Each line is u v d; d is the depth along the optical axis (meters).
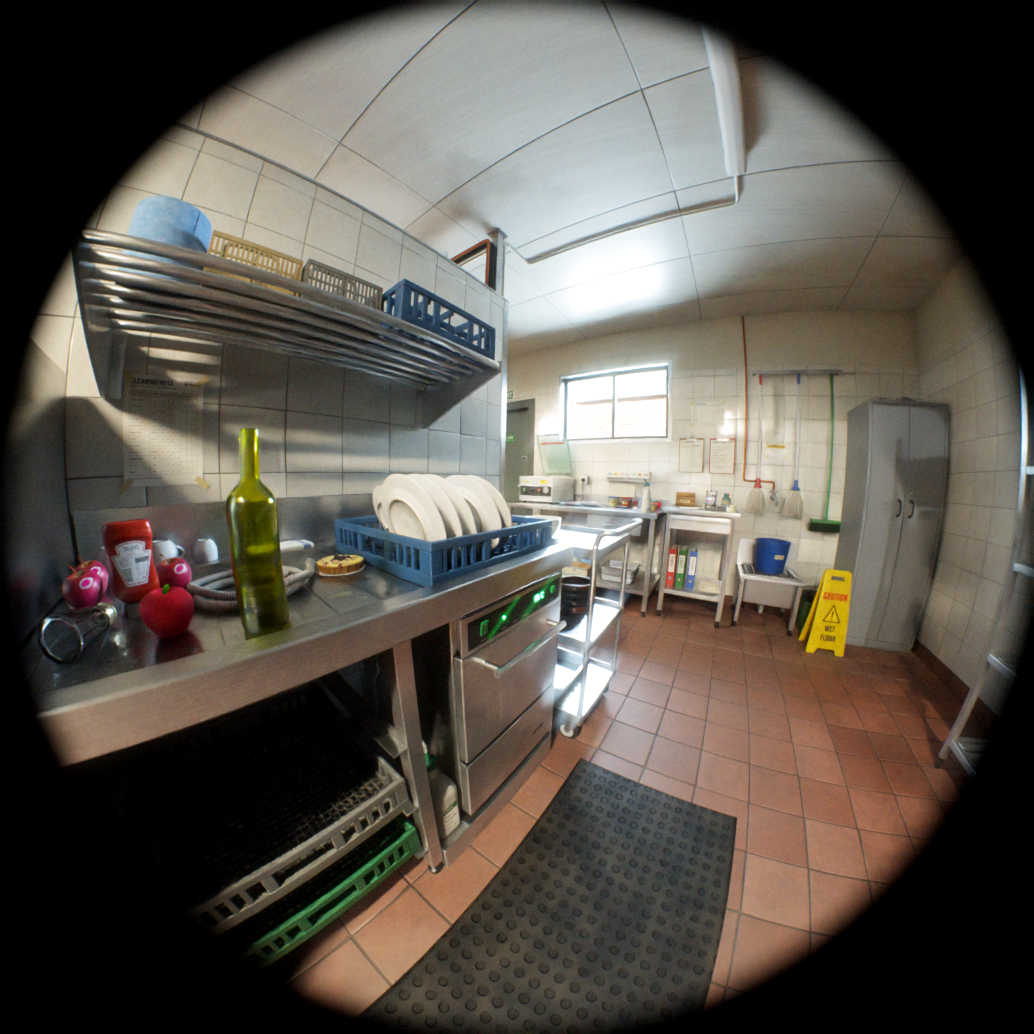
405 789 0.548
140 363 0.492
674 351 2.617
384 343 0.805
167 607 0.299
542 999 0.309
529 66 0.608
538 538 0.950
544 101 0.756
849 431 1.810
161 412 0.559
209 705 0.249
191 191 0.450
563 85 0.680
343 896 0.422
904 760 0.687
